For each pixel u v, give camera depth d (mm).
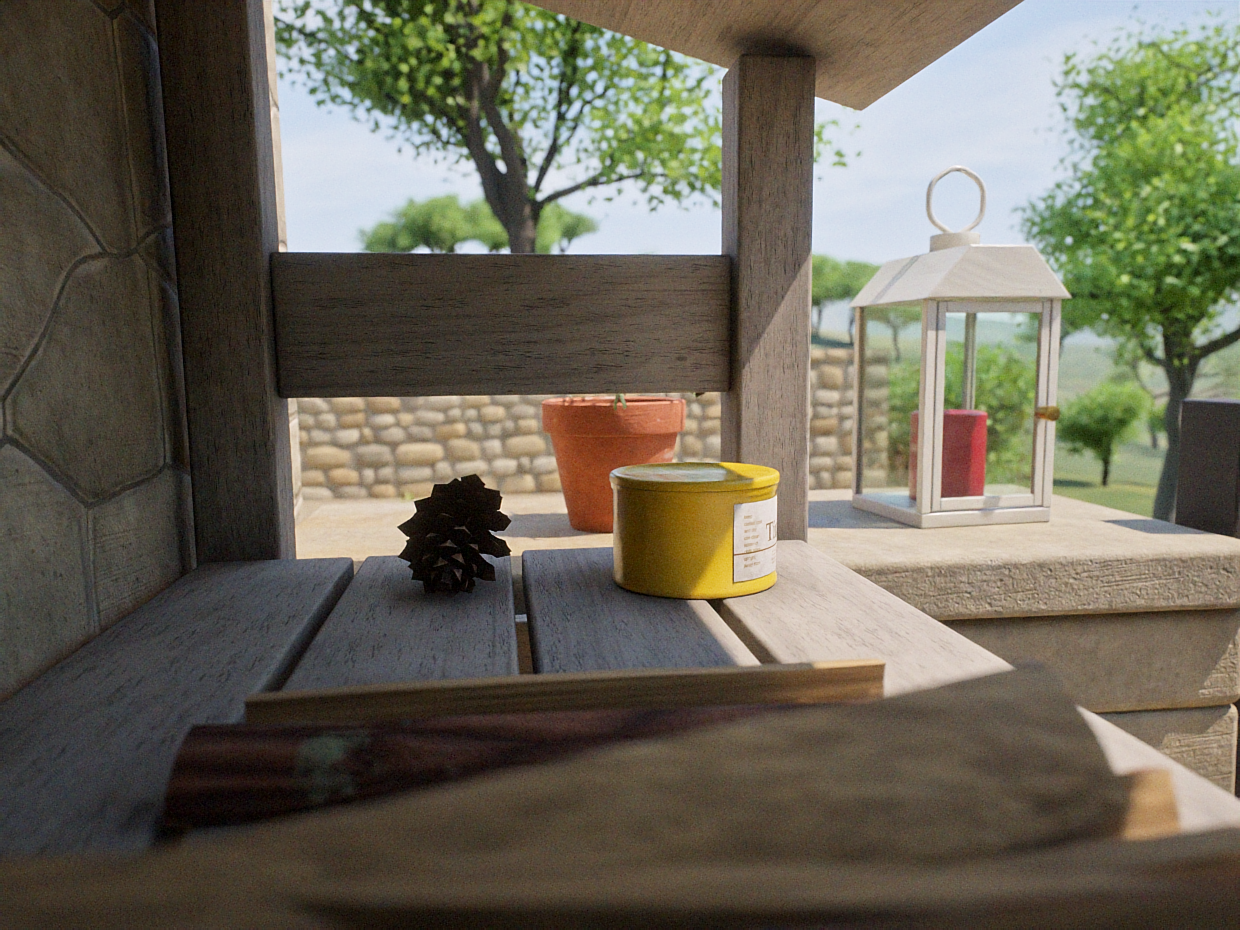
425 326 595
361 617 450
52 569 420
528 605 477
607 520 822
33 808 264
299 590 504
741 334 607
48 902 108
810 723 156
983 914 98
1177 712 780
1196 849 146
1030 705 172
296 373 588
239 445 574
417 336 595
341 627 433
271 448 577
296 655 420
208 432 571
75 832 250
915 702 167
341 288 585
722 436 654
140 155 540
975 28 515
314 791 254
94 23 486
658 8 593
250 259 563
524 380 607
